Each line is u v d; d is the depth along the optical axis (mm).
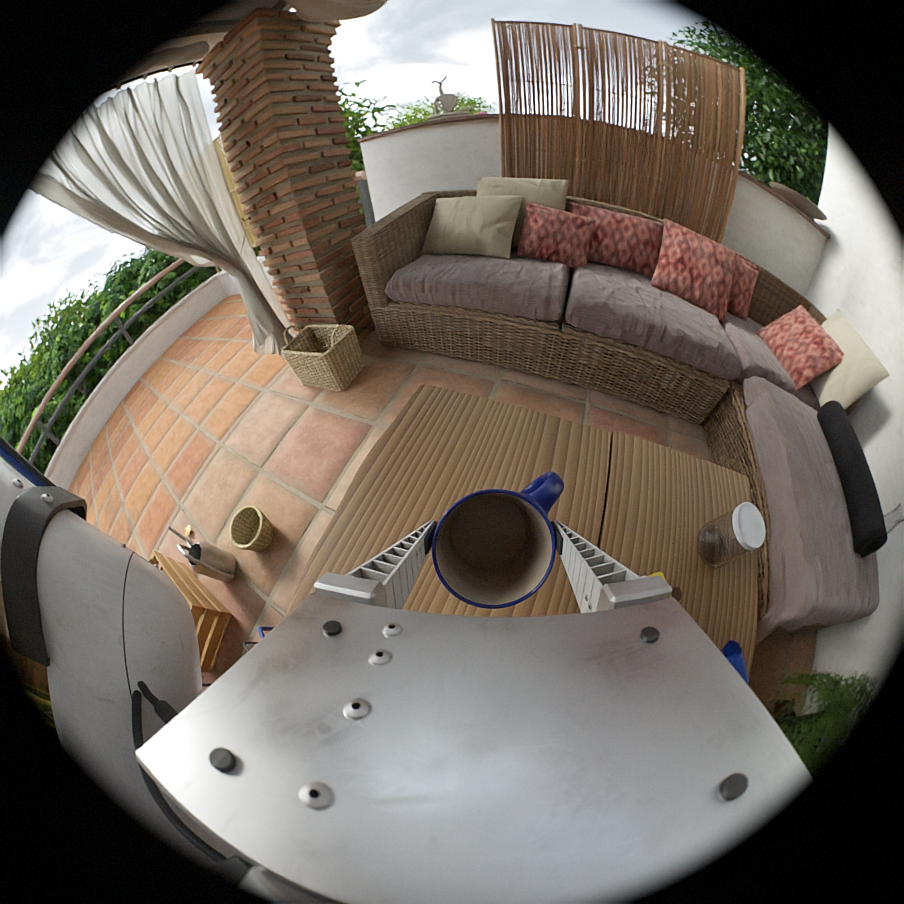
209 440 1217
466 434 412
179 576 635
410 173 1319
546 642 61
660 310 831
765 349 709
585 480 351
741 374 720
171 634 50
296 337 1242
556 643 60
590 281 977
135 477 1113
